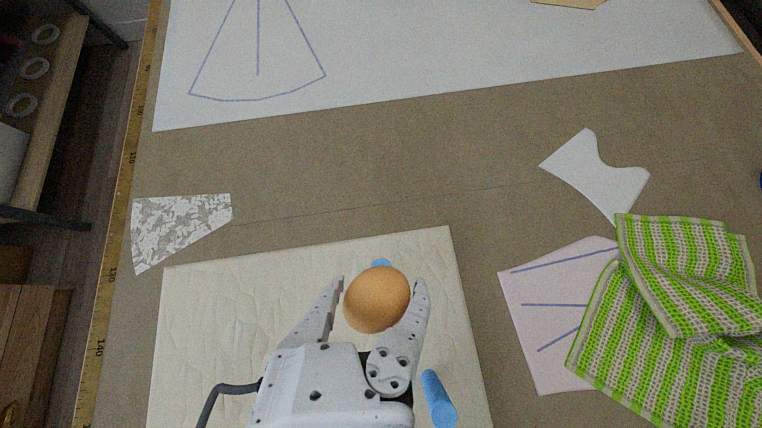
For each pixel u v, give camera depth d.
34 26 1.477
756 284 0.372
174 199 0.427
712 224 0.378
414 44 0.517
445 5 0.548
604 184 0.421
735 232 0.394
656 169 0.428
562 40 0.513
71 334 1.204
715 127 0.449
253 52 0.518
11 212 1.073
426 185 0.427
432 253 0.392
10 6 1.484
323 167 0.440
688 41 0.506
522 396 0.336
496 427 0.327
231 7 0.558
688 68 0.488
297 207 0.420
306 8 0.553
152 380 0.349
